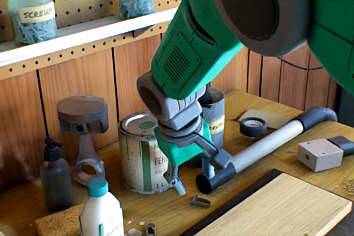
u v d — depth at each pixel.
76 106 0.873
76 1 0.903
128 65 1.075
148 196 0.918
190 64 0.532
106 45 0.982
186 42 0.510
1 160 0.924
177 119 0.693
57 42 0.791
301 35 0.331
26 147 0.955
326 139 1.097
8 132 0.917
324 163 0.971
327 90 1.783
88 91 1.020
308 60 1.621
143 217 0.861
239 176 0.970
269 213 0.824
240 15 0.363
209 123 1.014
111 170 1.004
